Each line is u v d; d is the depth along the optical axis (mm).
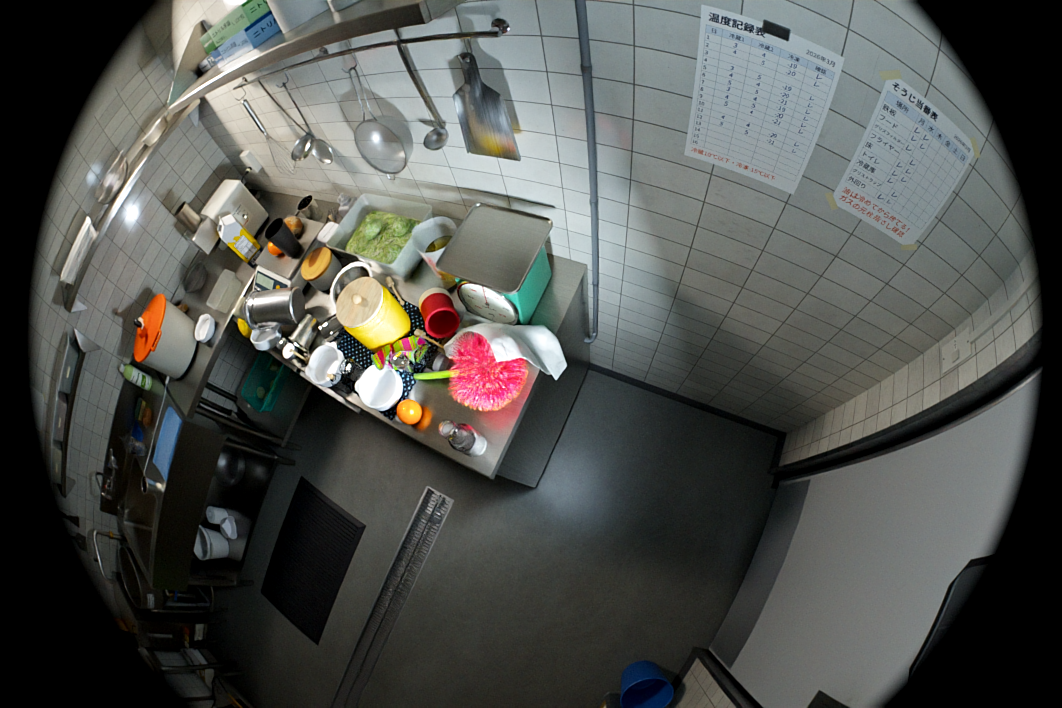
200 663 975
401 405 905
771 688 584
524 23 473
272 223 1034
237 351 1816
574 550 1506
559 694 1196
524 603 1426
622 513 1546
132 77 521
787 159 488
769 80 386
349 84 719
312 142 900
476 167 876
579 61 513
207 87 456
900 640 263
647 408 1720
